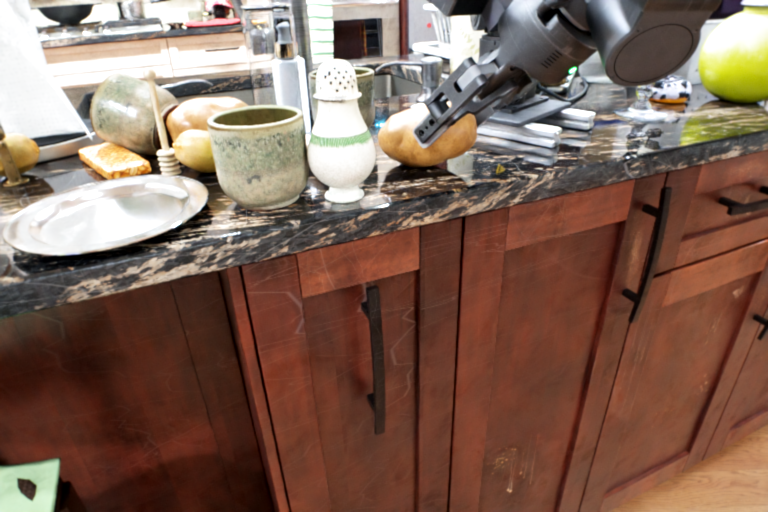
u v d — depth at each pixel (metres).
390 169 0.526
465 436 0.689
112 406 0.713
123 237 0.395
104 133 0.561
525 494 0.851
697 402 0.980
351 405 0.583
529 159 0.543
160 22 2.573
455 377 0.630
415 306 0.555
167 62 2.581
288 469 0.576
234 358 0.753
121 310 0.656
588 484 0.919
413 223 0.464
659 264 0.700
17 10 0.556
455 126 0.476
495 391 0.685
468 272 0.554
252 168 0.408
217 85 1.092
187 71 2.639
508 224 0.548
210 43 2.633
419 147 0.487
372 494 0.675
